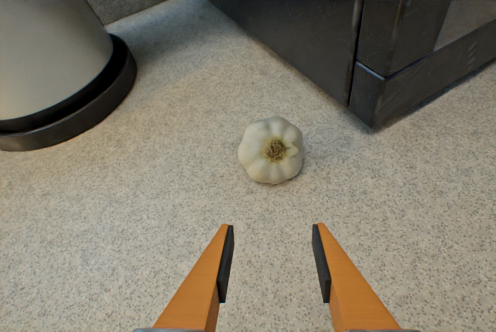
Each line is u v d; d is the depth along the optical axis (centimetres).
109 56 30.8
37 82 25.6
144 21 42.1
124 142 27.9
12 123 27.4
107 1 41.1
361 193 21.7
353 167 23.1
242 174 24.0
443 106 25.6
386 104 21.5
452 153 22.7
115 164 26.4
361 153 23.8
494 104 25.0
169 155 26.2
